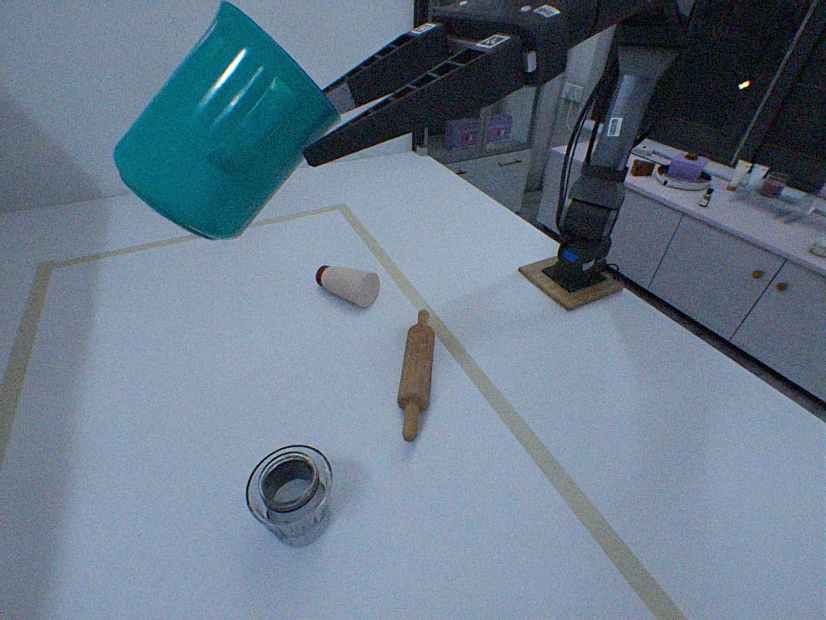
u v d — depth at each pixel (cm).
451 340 64.4
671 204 191.8
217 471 46.8
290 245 85.2
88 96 88.3
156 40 88.2
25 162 89.7
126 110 92.6
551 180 255.3
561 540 42.0
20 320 65.5
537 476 47.3
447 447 49.9
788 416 54.7
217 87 19.7
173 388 55.8
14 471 46.2
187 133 19.9
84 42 83.3
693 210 184.4
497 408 54.6
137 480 45.8
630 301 73.3
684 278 198.8
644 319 69.6
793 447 51.1
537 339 65.1
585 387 57.7
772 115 200.4
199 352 61.1
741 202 192.3
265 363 59.7
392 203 101.7
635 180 209.9
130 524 42.2
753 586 39.3
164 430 50.8
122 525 42.1
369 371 59.0
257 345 62.5
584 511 44.3
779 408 55.7
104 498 44.2
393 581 38.8
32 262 78.1
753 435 52.3
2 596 37.2
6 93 82.3
